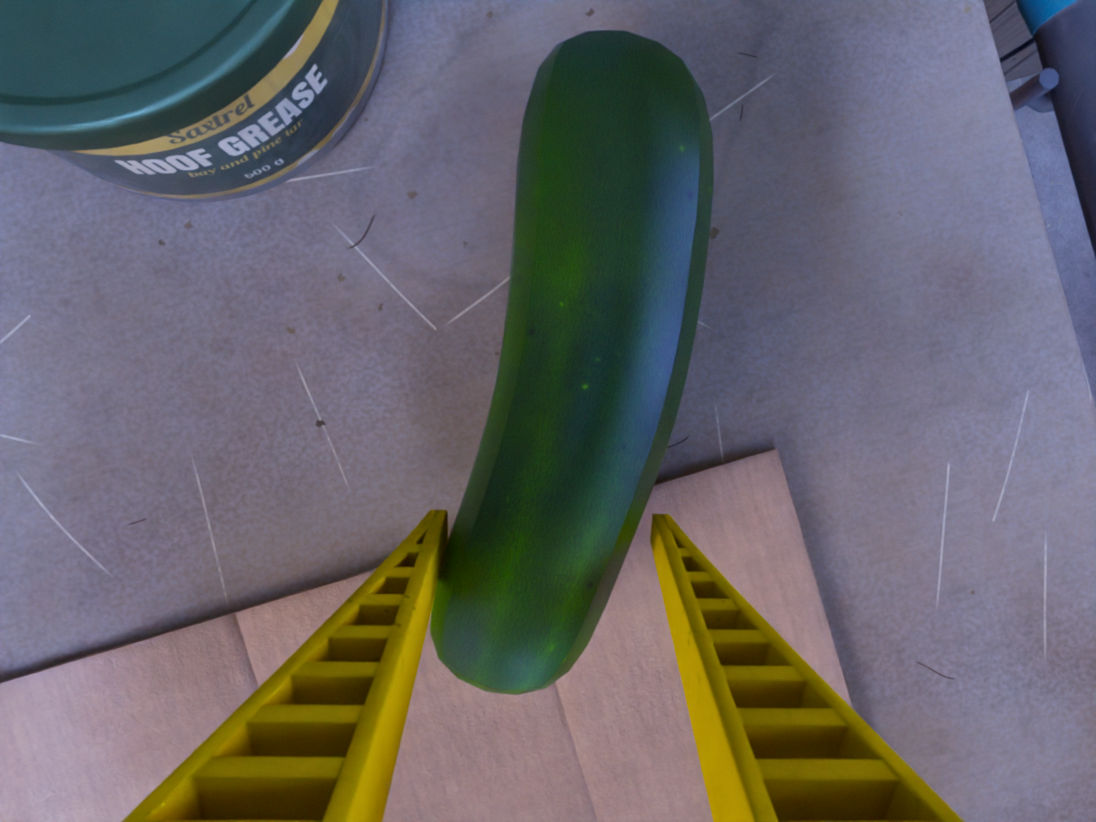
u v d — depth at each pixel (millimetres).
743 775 92
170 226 183
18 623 184
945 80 190
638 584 185
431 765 184
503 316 187
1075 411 193
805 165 189
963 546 192
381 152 185
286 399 185
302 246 185
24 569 184
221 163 160
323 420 186
